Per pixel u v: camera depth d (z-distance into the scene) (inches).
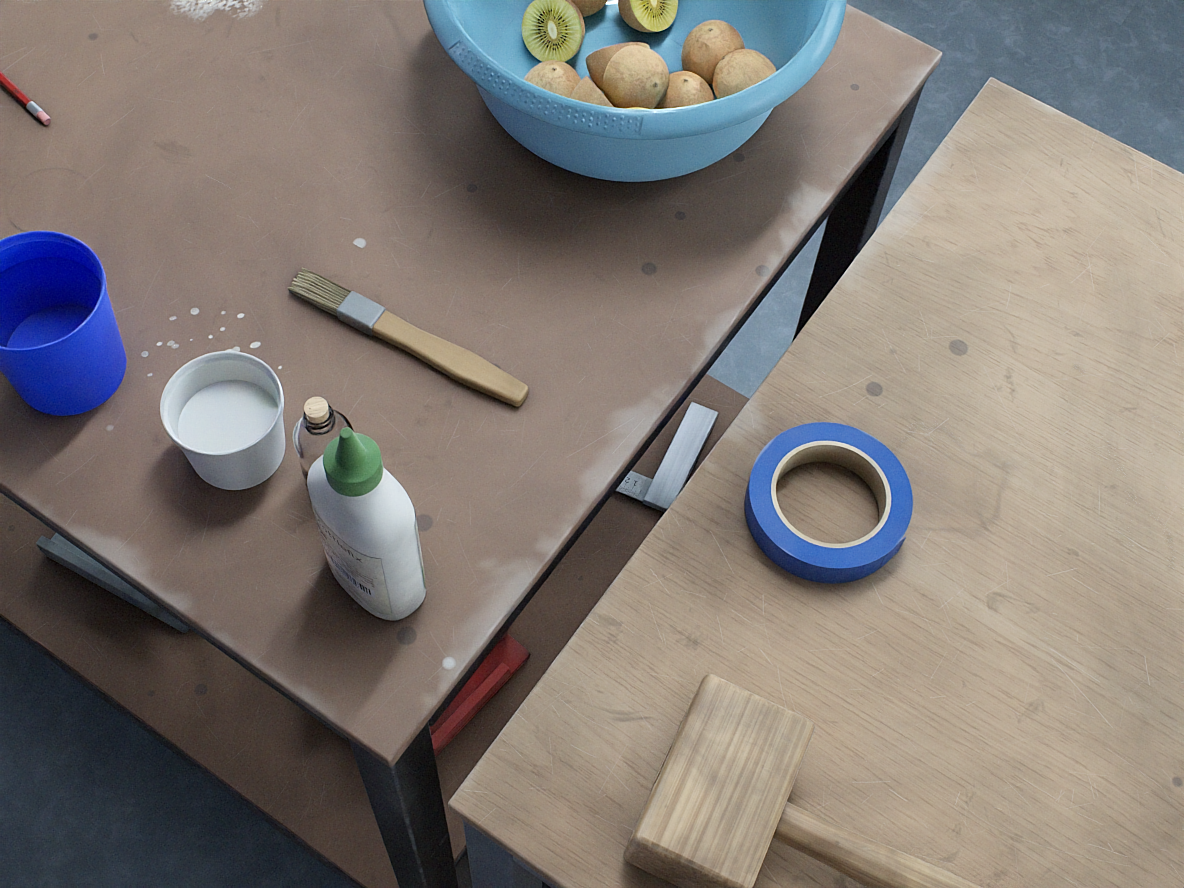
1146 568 39.93
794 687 37.85
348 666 37.63
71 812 68.62
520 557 39.32
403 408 41.42
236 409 39.58
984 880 35.63
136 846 67.99
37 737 70.30
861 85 48.11
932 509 40.55
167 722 62.87
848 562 38.56
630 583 39.09
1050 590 39.49
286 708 63.40
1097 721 37.73
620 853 35.59
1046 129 47.51
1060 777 36.97
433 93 47.18
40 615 65.00
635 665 37.96
